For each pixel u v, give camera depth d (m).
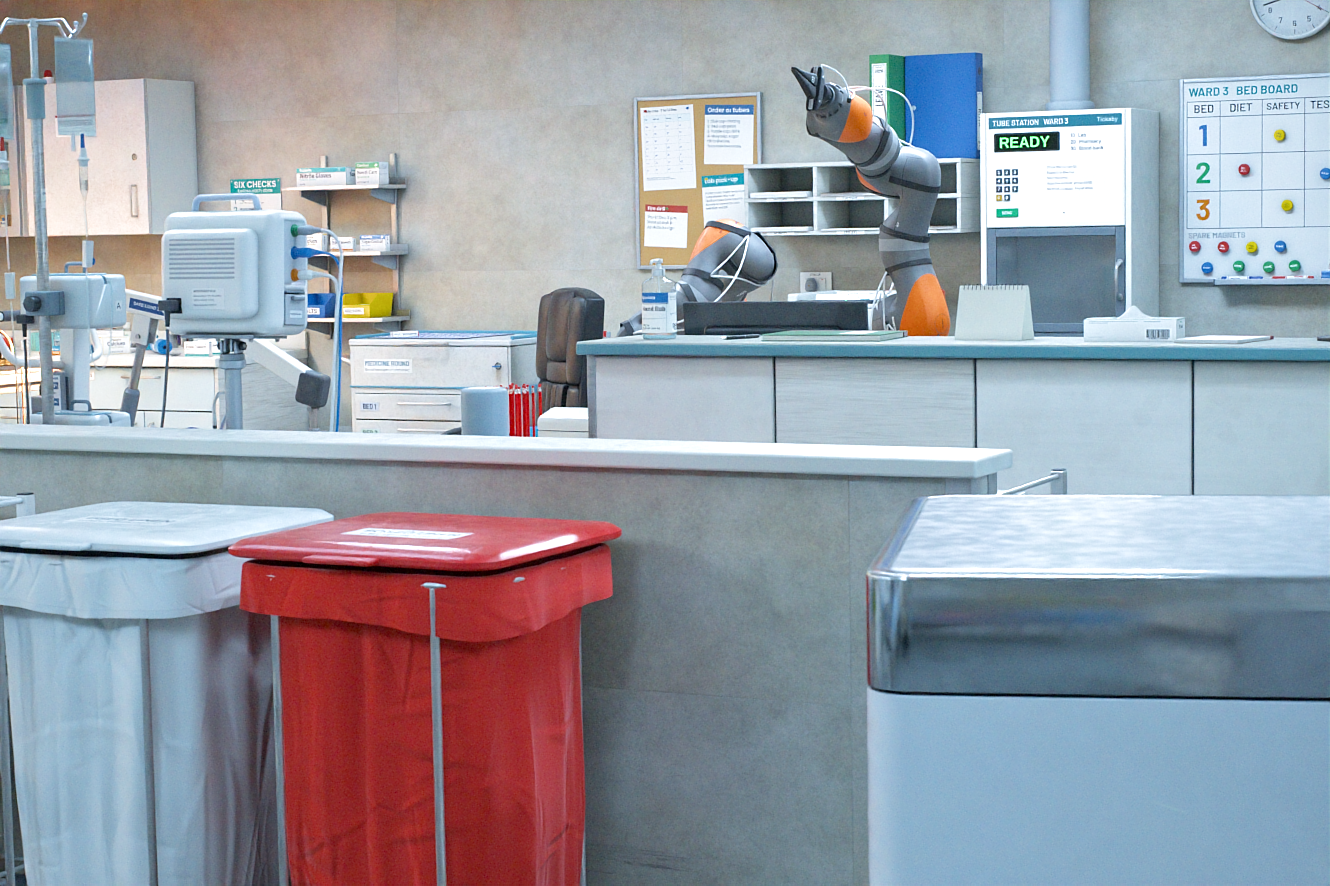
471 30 9.117
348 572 3.661
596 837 4.082
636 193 8.851
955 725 2.509
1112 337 5.518
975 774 2.510
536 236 9.071
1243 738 2.459
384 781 3.699
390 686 3.688
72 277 5.046
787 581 3.885
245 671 3.996
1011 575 2.493
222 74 9.636
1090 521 2.913
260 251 4.576
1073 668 2.483
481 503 4.125
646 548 3.993
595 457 3.986
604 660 4.046
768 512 3.889
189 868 3.931
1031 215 7.865
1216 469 5.346
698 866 4.001
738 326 6.235
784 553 3.883
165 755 3.909
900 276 6.712
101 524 3.993
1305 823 2.456
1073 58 7.873
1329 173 7.738
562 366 8.051
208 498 4.378
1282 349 5.215
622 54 8.847
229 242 4.562
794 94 8.562
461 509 4.144
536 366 8.308
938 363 5.611
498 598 3.595
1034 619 2.485
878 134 6.506
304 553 3.687
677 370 5.910
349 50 9.364
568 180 8.990
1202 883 2.479
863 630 3.834
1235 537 2.745
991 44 8.228
